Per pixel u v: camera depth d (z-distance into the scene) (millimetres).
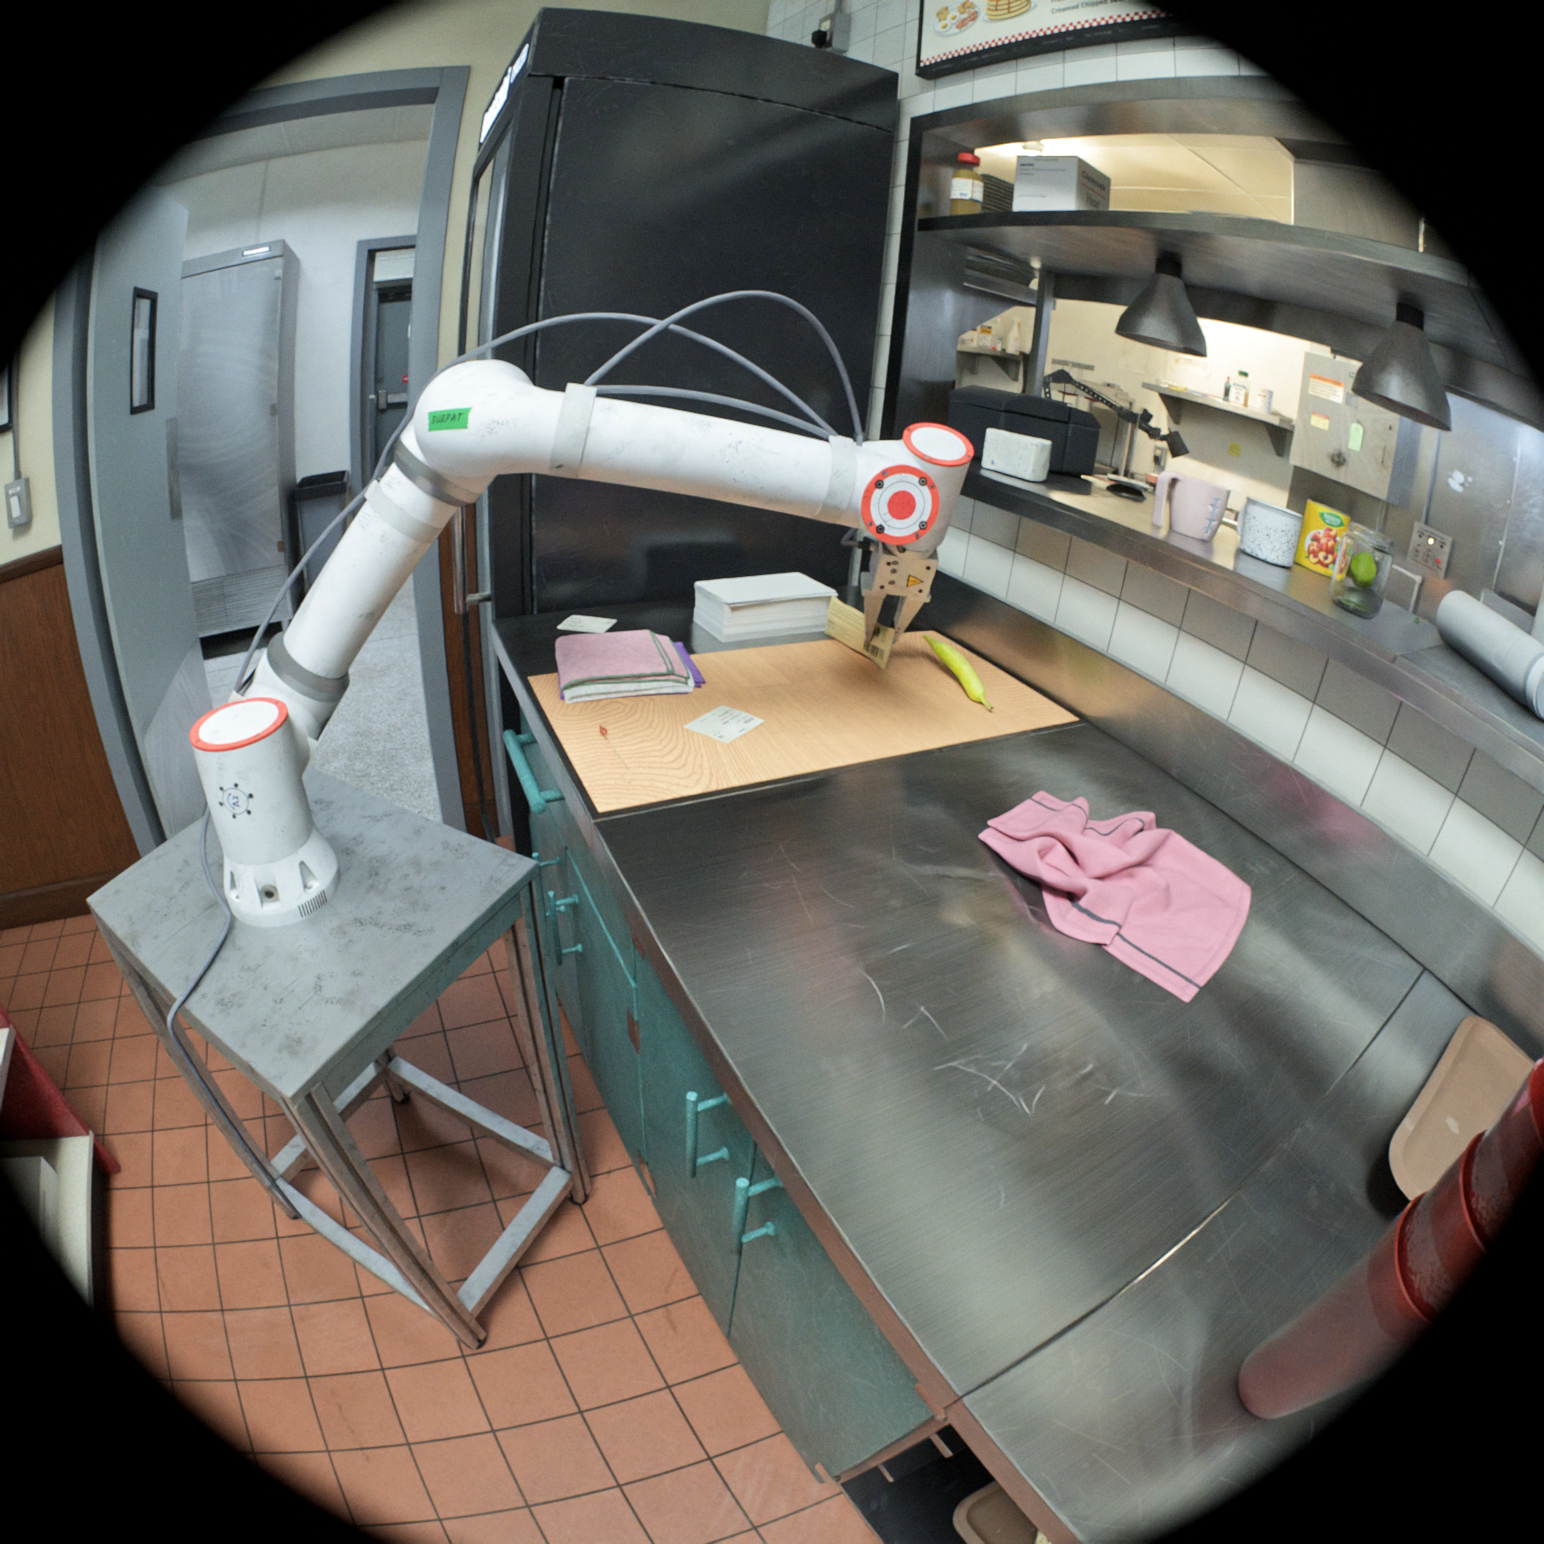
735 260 1048
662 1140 922
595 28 710
